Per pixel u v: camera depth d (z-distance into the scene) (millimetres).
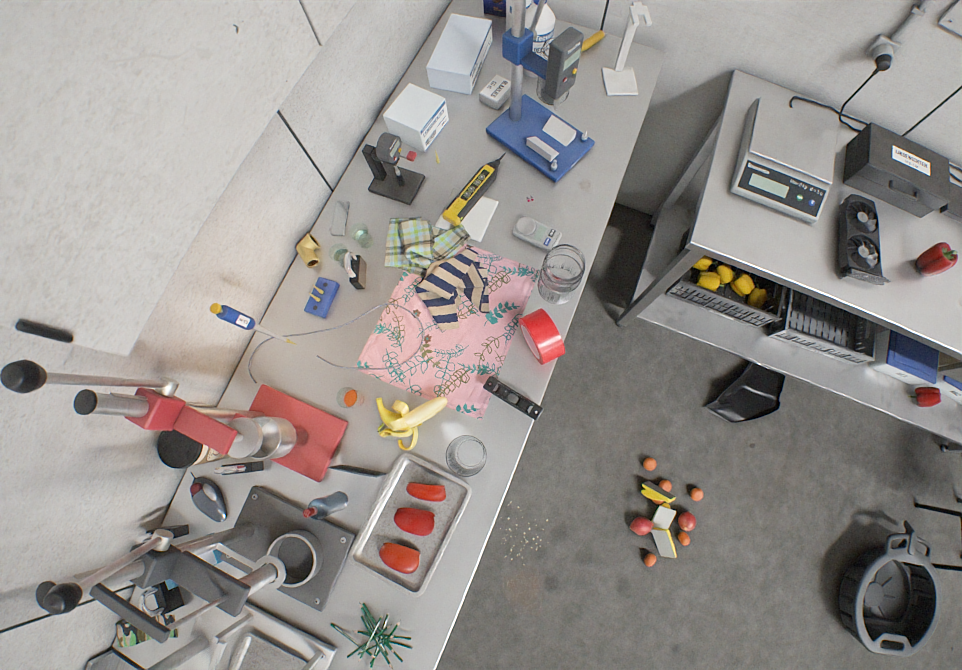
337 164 1028
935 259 911
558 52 750
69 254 280
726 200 1028
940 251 898
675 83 1279
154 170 324
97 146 272
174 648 775
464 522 845
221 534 722
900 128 1069
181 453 745
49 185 249
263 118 416
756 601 1556
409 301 965
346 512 851
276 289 984
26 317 263
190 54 311
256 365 931
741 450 1711
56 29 214
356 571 821
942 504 1624
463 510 834
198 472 871
